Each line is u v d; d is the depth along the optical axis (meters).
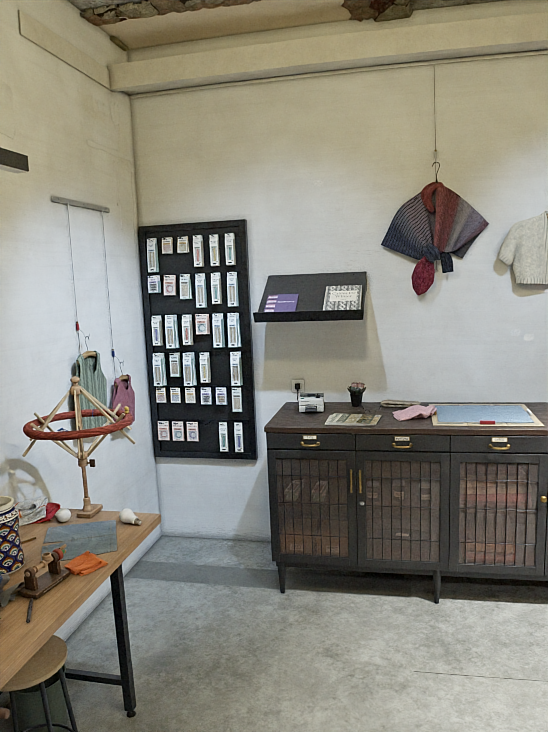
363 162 3.591
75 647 2.956
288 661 2.791
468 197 3.495
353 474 3.184
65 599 1.833
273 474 3.281
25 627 1.681
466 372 3.655
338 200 3.658
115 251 3.632
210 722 2.408
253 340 3.912
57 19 2.988
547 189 3.396
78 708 2.510
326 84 3.565
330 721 2.386
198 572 3.707
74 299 3.164
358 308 3.319
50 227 2.944
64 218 3.070
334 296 3.448
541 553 3.035
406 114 3.496
